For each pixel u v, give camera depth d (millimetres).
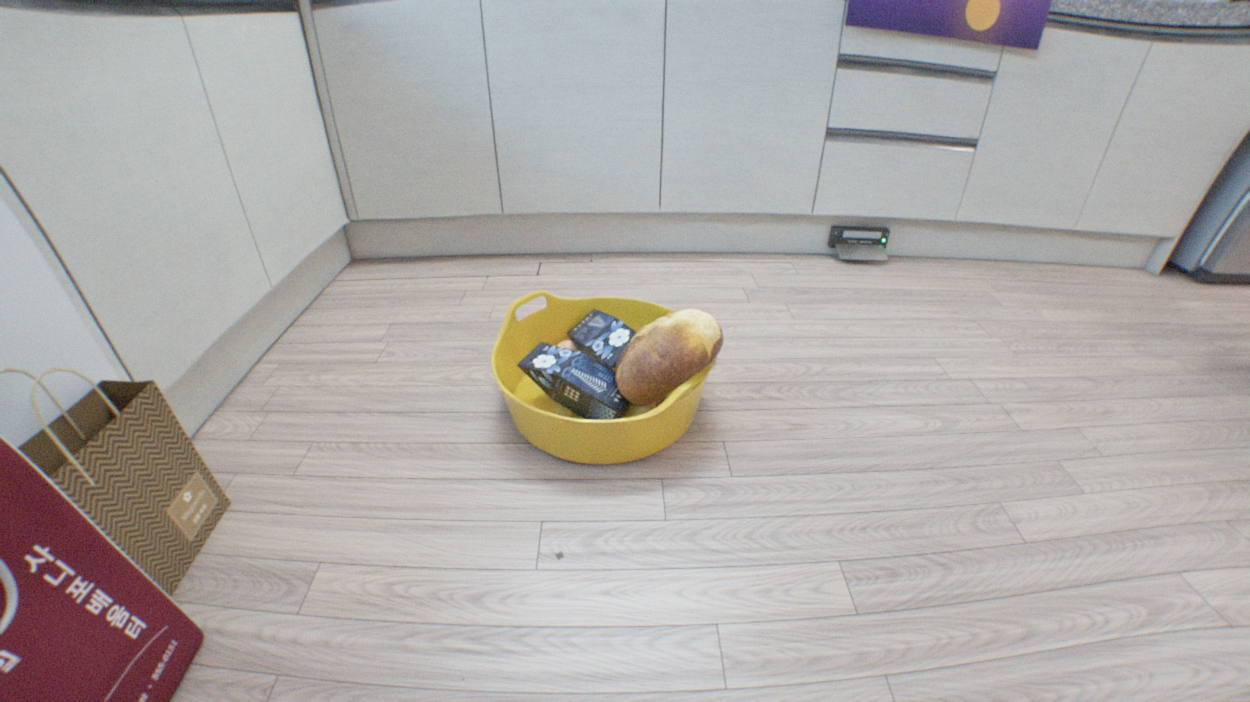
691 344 834
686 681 612
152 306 802
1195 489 822
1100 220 1539
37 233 594
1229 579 670
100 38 665
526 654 641
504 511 834
